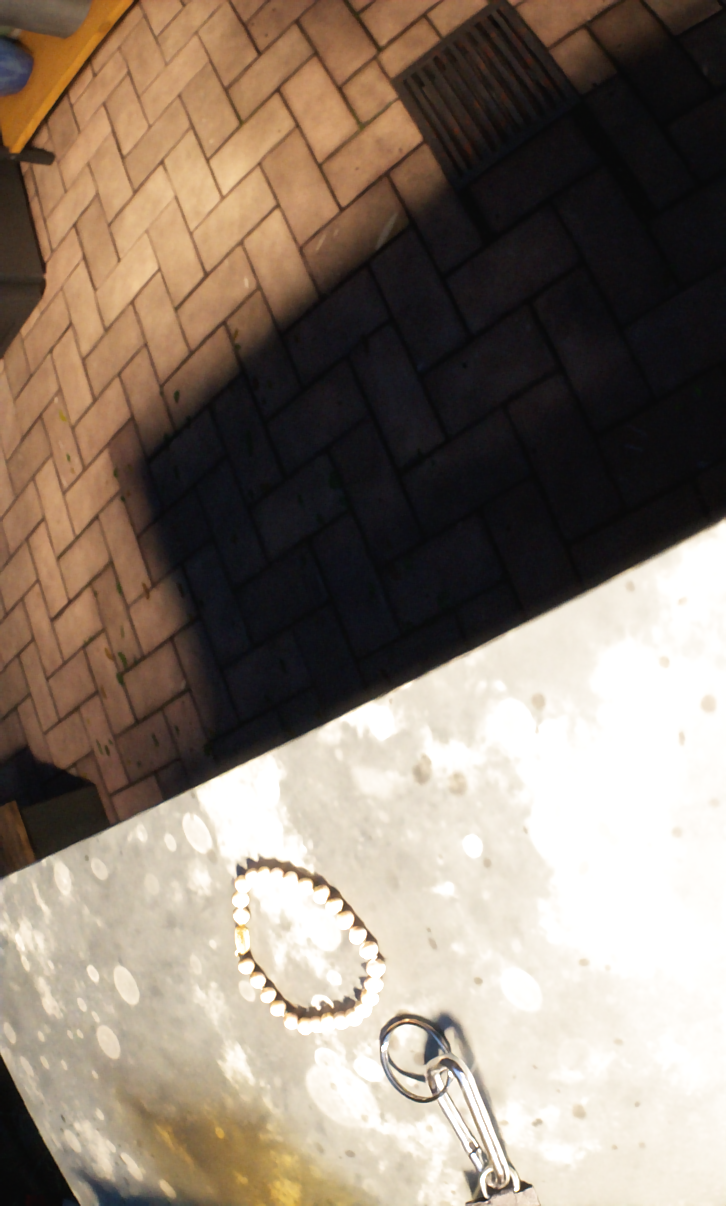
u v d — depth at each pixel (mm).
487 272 1157
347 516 1381
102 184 1654
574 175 1043
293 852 285
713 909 197
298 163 1325
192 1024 344
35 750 2126
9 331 1817
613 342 1064
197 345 1536
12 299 1710
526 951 234
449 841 245
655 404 1044
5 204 1729
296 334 1387
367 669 1404
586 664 211
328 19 1229
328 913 272
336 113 1259
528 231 1105
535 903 230
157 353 1606
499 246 1137
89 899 377
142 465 1677
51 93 1530
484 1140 238
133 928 358
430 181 1183
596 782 214
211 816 309
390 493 1324
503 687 227
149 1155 402
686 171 943
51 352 1842
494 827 235
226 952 319
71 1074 439
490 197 1129
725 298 952
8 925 446
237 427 1501
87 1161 462
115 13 1380
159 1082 374
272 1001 301
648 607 198
